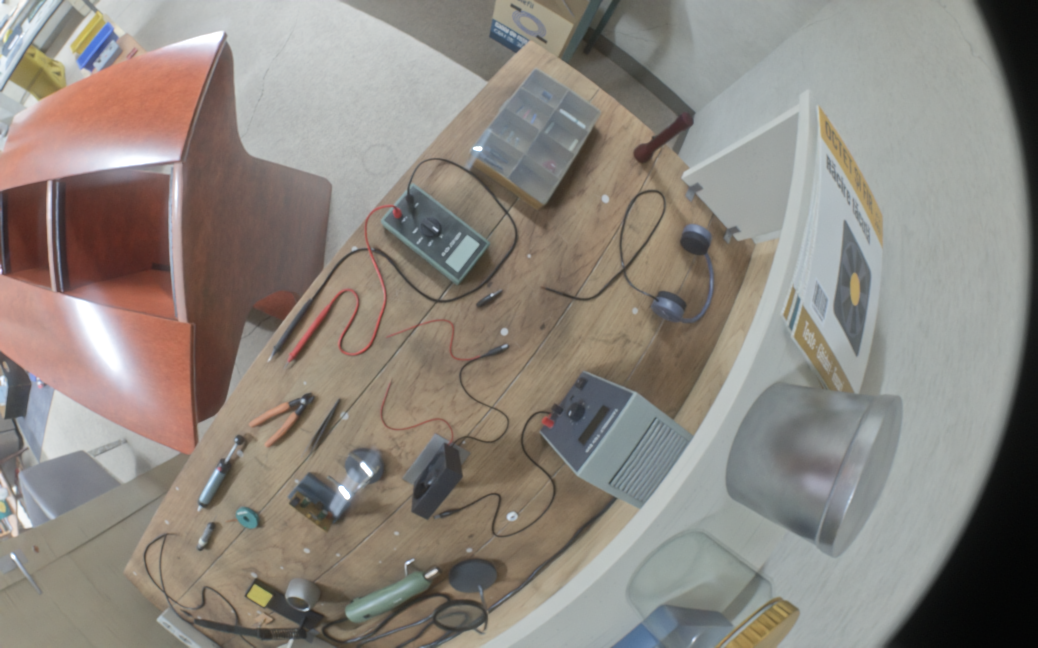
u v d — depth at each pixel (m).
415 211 0.454
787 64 0.598
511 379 0.452
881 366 0.137
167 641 0.304
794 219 0.184
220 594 0.370
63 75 1.454
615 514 0.389
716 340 0.457
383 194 1.317
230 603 0.368
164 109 0.455
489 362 0.455
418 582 0.360
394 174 1.329
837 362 0.149
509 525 0.416
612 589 0.140
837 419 0.083
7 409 0.886
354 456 0.386
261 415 0.430
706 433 0.165
